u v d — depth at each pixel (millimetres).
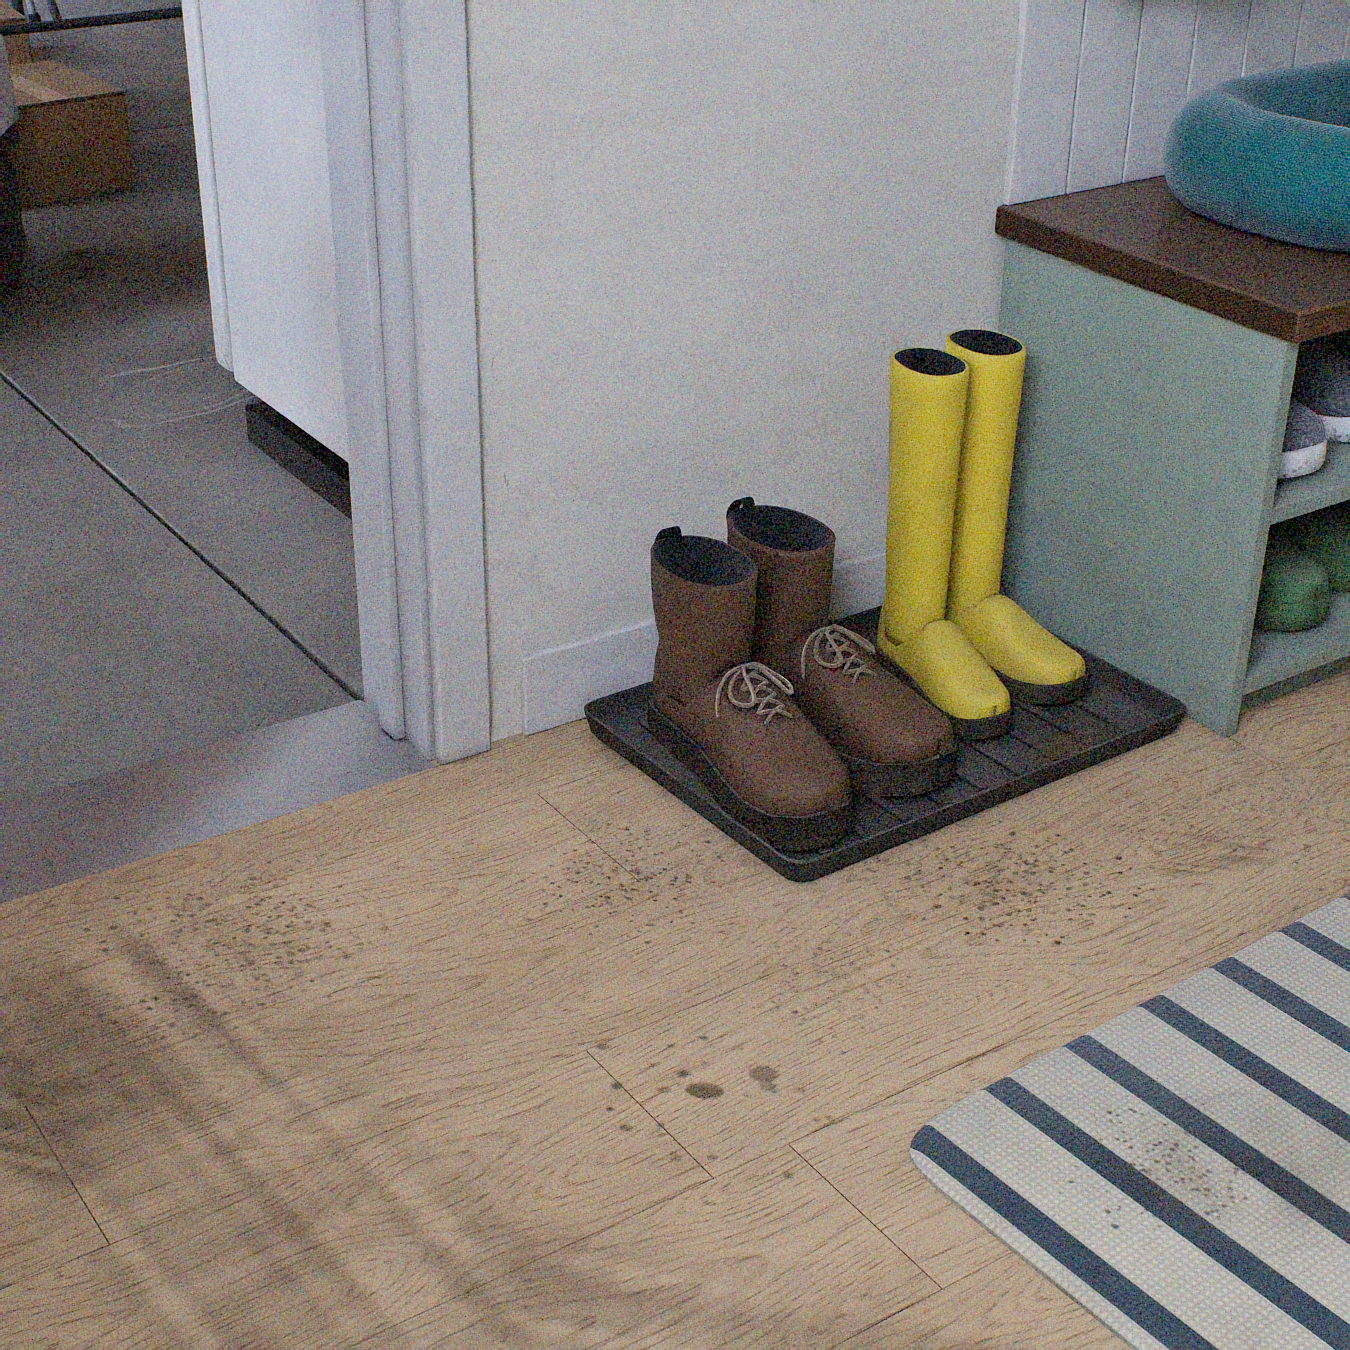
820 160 2052
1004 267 2231
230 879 1893
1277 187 2033
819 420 2191
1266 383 1971
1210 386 2031
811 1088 1646
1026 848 1954
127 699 2184
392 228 1833
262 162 2504
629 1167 1563
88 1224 1503
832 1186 1550
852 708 2010
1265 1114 1613
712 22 1916
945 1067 1671
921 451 2083
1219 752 2115
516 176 1865
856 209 2103
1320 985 1759
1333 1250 1484
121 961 1782
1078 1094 1631
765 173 2020
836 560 2289
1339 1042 1692
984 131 2158
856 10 2003
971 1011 1735
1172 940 1827
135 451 2777
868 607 2332
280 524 2577
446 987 1755
